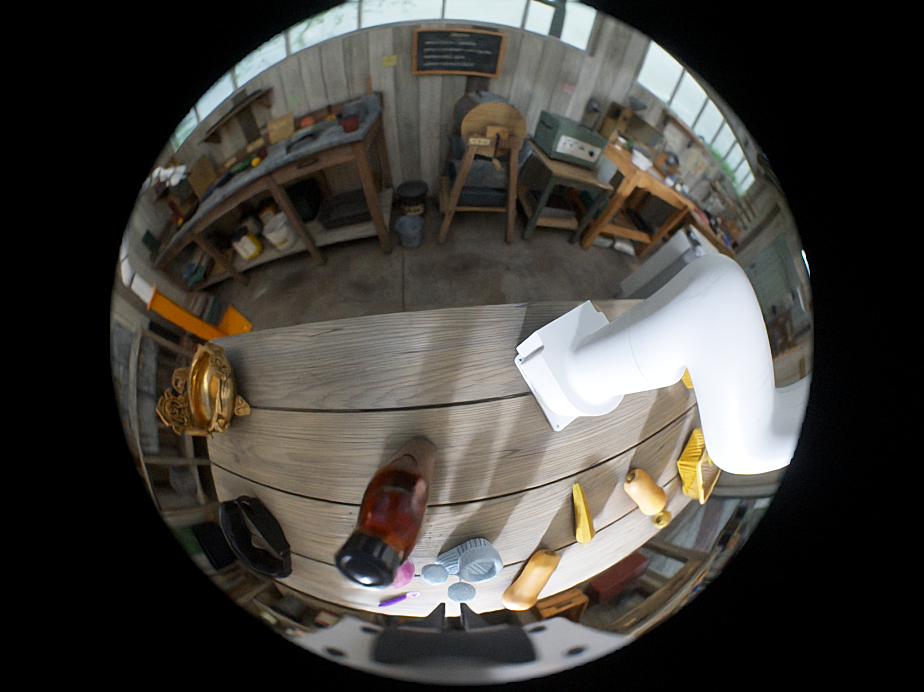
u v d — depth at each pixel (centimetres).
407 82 61.4
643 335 12.6
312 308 118.6
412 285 128.4
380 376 28.7
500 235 147.8
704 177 80.2
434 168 130.7
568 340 24.5
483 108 57.7
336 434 25.4
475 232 146.7
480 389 29.3
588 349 20.4
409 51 39.1
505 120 63.6
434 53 42.9
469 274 133.9
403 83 61.6
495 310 33.3
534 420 28.3
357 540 6.3
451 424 27.4
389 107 76.5
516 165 84.4
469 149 75.1
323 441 24.7
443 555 19.7
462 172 87.7
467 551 18.4
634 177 79.1
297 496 20.9
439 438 26.7
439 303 125.8
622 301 36.7
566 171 92.0
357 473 23.9
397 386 28.5
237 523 12.2
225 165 51.6
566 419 28.0
